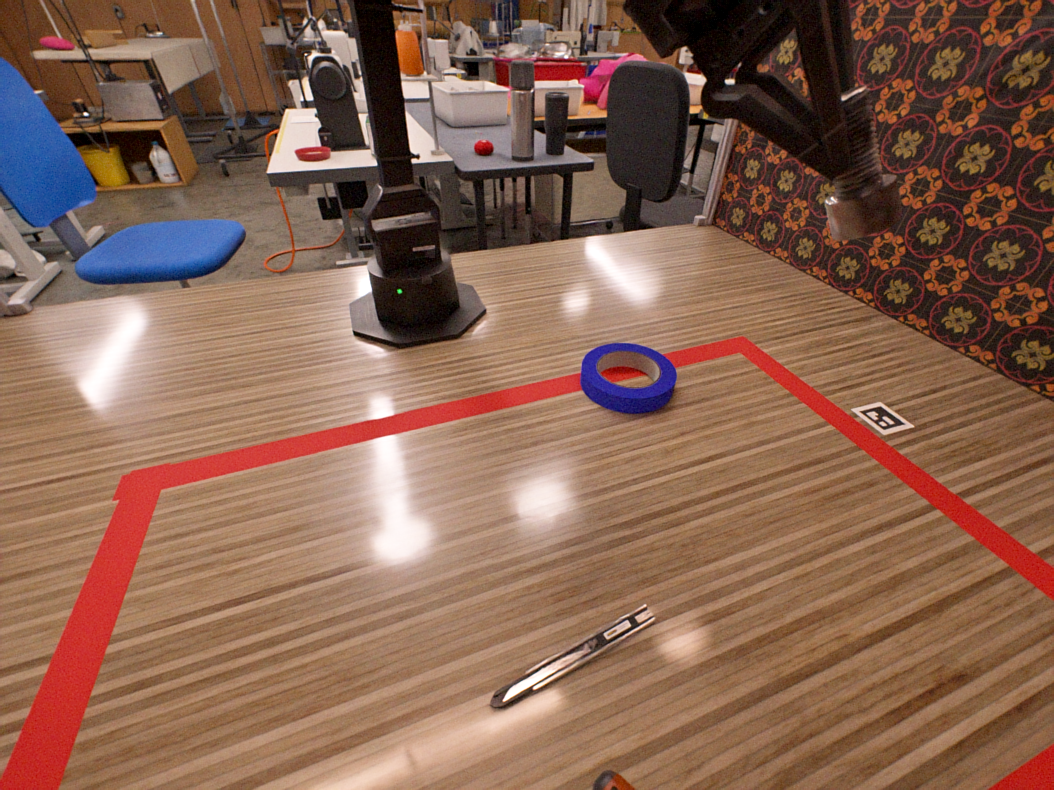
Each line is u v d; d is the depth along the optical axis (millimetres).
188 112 6461
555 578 383
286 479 461
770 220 909
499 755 291
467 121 1945
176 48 4304
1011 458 498
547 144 1562
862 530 424
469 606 364
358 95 2153
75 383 575
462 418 535
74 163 1584
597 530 420
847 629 355
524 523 425
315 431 515
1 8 5357
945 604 371
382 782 280
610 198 2638
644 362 603
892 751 295
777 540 415
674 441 511
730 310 746
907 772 287
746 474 475
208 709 308
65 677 321
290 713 307
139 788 276
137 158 3965
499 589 375
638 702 314
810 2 177
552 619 357
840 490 460
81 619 352
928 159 642
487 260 887
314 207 3407
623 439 512
